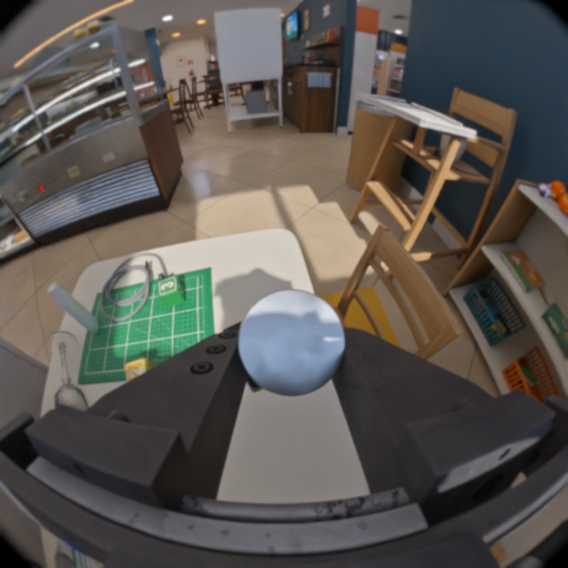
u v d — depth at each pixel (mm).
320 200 1527
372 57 1766
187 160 2146
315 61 2094
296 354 80
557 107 322
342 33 1569
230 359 76
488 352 742
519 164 622
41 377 362
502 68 464
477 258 790
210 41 6873
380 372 64
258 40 1771
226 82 2150
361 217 1406
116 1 1169
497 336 776
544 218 560
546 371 552
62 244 1377
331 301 1009
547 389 555
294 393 76
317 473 242
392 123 841
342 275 1107
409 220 875
